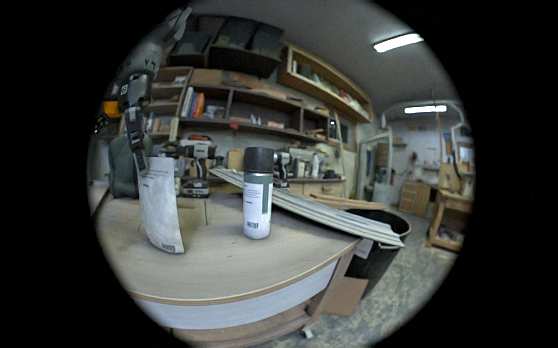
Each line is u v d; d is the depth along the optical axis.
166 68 0.603
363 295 0.532
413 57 0.565
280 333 0.224
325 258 0.199
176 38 0.085
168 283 0.082
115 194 0.194
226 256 0.184
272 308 0.180
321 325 0.390
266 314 0.175
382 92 1.830
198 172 0.477
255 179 0.244
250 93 1.078
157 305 0.056
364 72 1.474
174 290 0.076
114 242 0.067
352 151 2.258
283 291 0.186
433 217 1.024
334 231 0.305
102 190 0.149
